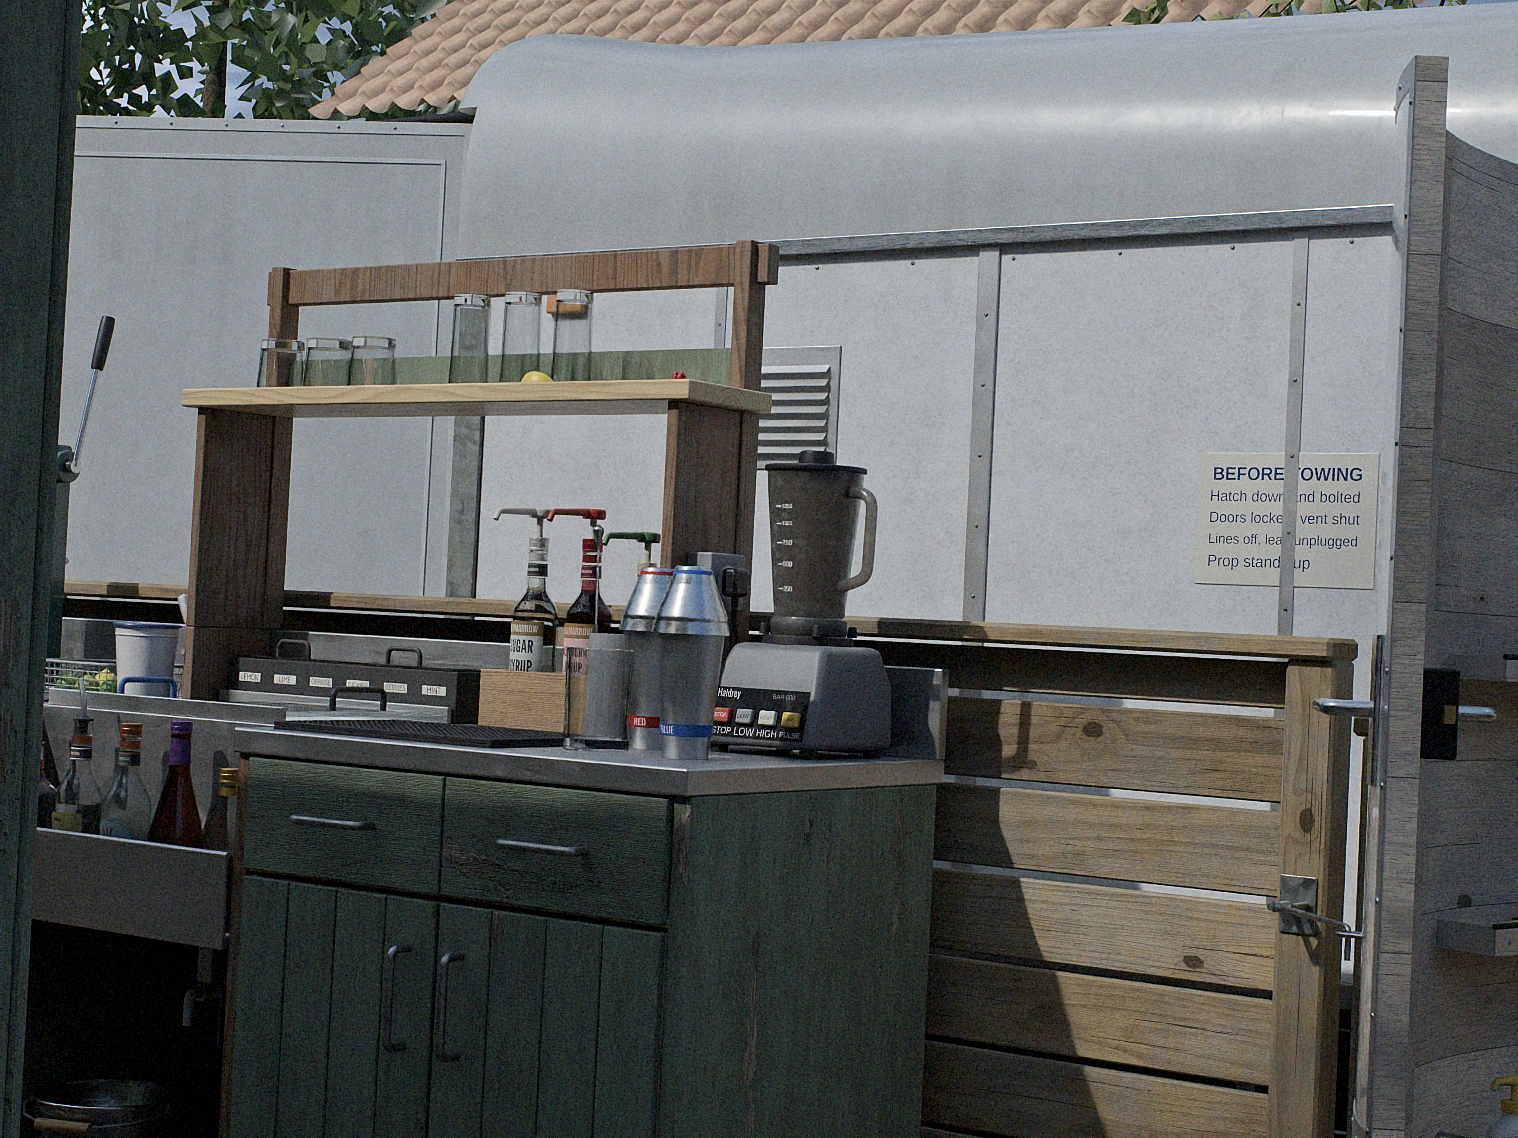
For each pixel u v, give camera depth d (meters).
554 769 3.186
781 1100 3.252
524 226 4.835
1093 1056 3.501
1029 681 3.589
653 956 3.084
